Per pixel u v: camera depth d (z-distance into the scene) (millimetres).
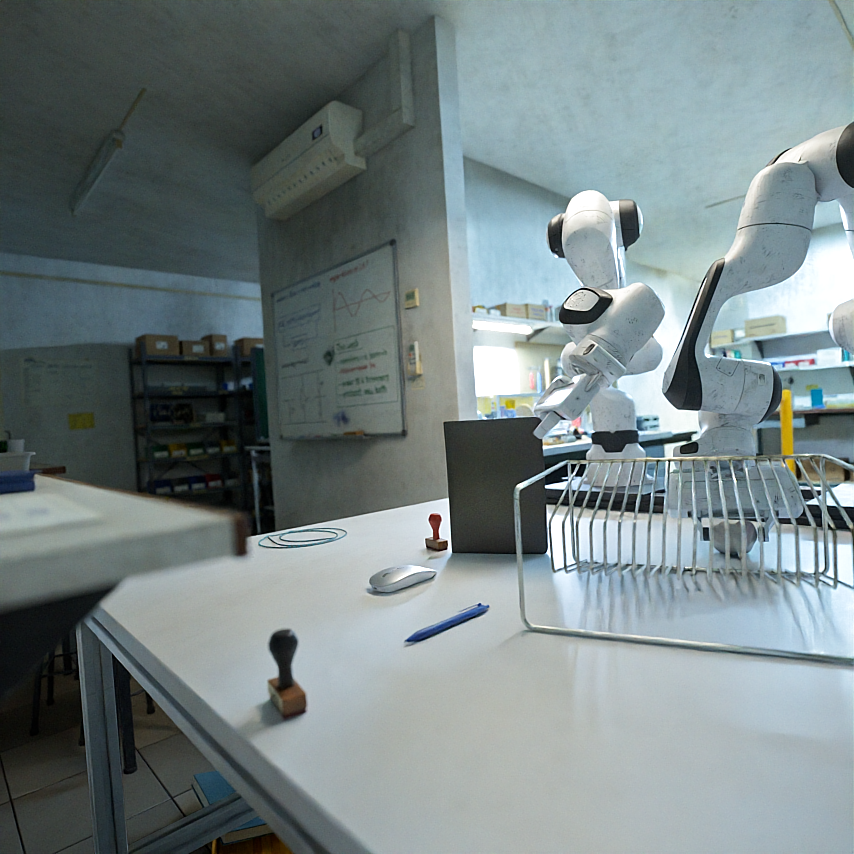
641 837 312
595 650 562
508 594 755
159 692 643
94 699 999
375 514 1474
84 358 5220
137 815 1475
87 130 2984
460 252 2345
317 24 2304
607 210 1151
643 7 2311
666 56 2651
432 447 2436
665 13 2353
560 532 1120
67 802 1541
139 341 5327
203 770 1662
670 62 2700
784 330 5688
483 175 3682
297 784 378
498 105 3004
